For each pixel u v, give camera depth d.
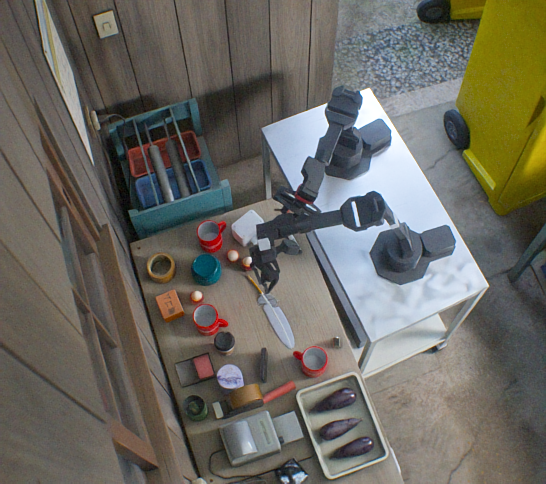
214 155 3.351
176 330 2.283
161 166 2.534
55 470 0.621
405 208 2.441
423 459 2.842
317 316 2.292
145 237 2.510
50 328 0.798
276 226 2.012
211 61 2.721
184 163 2.775
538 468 2.795
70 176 1.505
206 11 2.454
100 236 1.760
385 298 2.303
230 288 2.341
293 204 2.119
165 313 2.261
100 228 1.753
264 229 2.012
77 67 2.473
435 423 2.906
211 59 2.710
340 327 2.275
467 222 3.306
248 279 2.353
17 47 1.180
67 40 2.329
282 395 2.185
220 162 3.427
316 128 2.588
